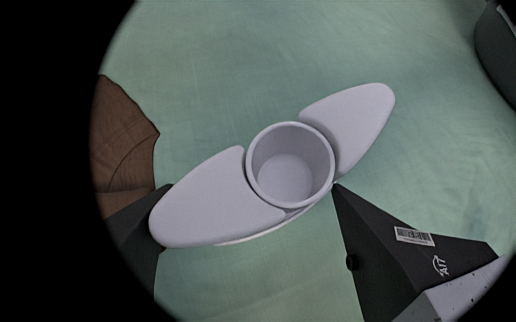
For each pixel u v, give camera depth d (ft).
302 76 0.647
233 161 0.277
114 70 0.514
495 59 0.808
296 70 0.652
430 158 0.631
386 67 0.752
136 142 0.452
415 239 0.197
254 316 0.378
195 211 0.211
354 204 0.263
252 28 0.687
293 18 0.751
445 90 0.782
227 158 0.274
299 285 0.421
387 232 0.208
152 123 0.482
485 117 0.781
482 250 0.182
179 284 0.369
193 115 0.520
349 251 0.258
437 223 0.548
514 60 0.713
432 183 0.596
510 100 0.829
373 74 0.721
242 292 0.392
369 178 0.558
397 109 0.680
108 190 0.393
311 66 0.672
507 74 0.773
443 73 0.824
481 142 0.717
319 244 0.465
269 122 0.559
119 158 0.427
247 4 0.734
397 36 0.852
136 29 0.587
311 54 0.694
